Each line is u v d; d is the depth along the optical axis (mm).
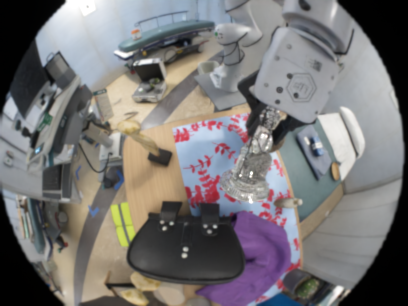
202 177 324
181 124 381
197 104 1495
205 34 2338
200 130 373
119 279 685
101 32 783
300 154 577
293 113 118
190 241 186
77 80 315
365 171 574
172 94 1562
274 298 348
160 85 1466
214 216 240
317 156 530
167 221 225
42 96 353
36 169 151
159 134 368
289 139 609
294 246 240
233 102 604
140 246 164
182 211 293
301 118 118
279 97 111
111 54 1301
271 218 282
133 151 348
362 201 467
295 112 116
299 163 558
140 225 274
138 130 167
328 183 508
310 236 855
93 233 884
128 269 776
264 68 97
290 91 99
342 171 529
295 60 71
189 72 1757
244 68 1257
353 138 596
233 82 578
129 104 1516
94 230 902
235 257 158
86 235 851
